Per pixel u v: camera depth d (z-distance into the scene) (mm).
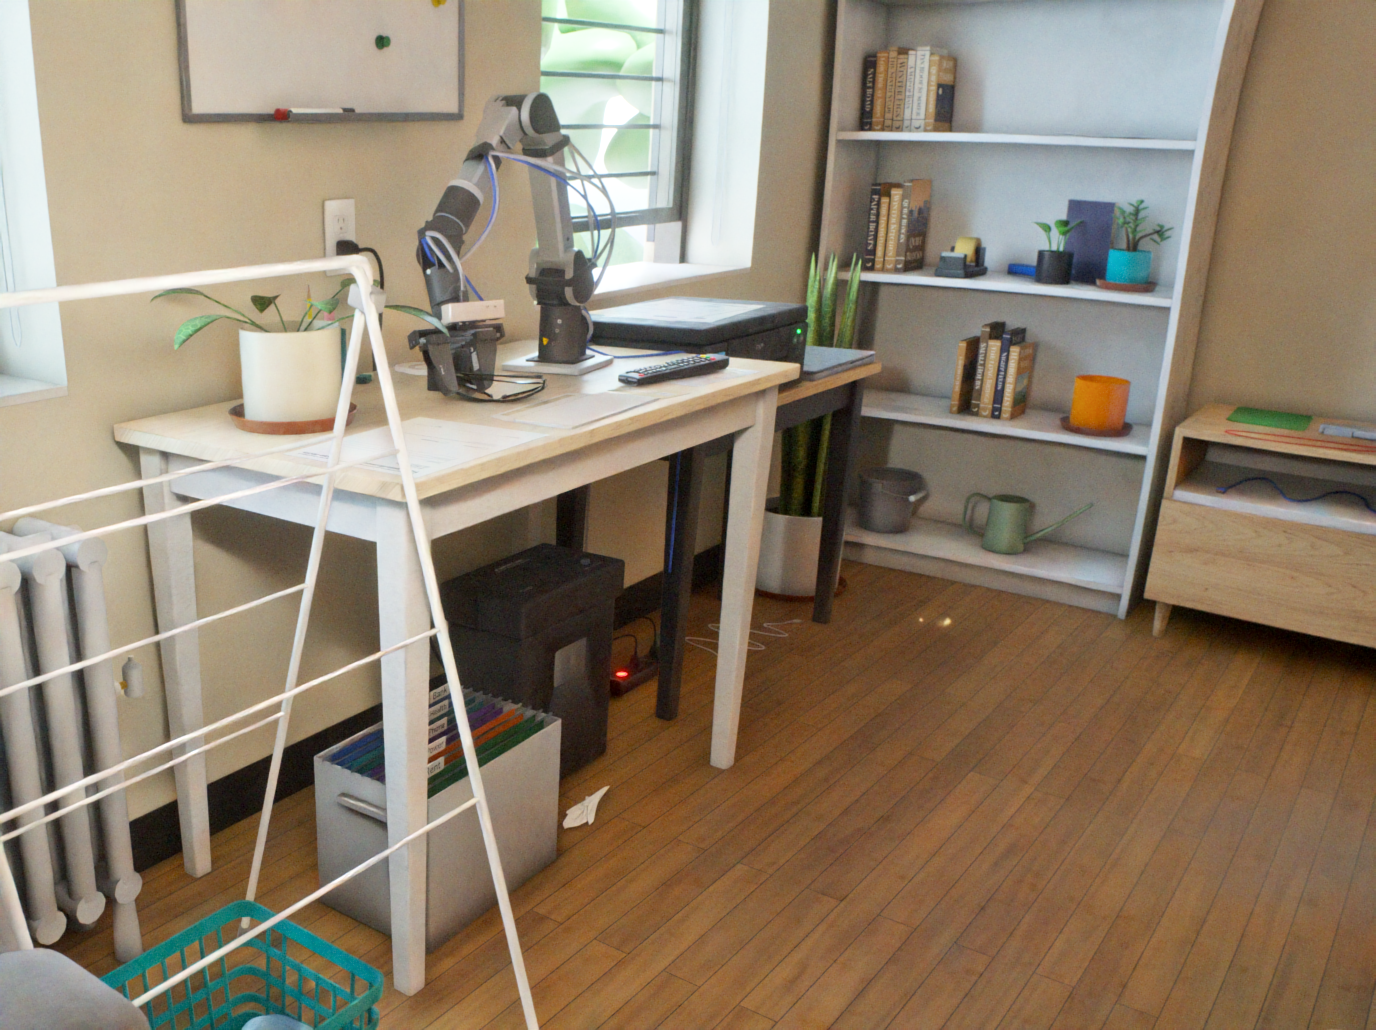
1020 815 2138
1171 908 1856
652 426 1836
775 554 3154
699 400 1844
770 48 2878
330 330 1661
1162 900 1878
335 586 2226
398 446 1327
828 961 1777
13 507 1705
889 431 3540
